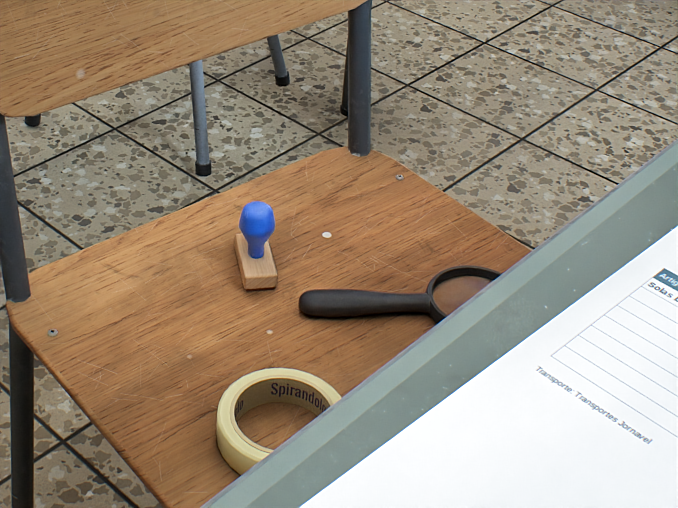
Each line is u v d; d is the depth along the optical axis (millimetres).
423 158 1958
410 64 2237
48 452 1393
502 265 1009
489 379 474
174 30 941
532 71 2225
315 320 942
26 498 1113
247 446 795
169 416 850
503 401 464
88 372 886
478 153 1976
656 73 2231
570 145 2004
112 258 1004
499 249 1028
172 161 1932
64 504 1328
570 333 499
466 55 2274
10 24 848
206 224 1049
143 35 924
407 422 454
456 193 1873
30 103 881
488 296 519
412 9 2441
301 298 942
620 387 472
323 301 937
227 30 975
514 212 1833
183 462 813
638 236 560
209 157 1945
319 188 1101
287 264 1003
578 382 474
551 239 559
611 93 2161
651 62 2268
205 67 2207
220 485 797
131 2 907
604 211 577
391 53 2273
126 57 921
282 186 1102
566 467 436
